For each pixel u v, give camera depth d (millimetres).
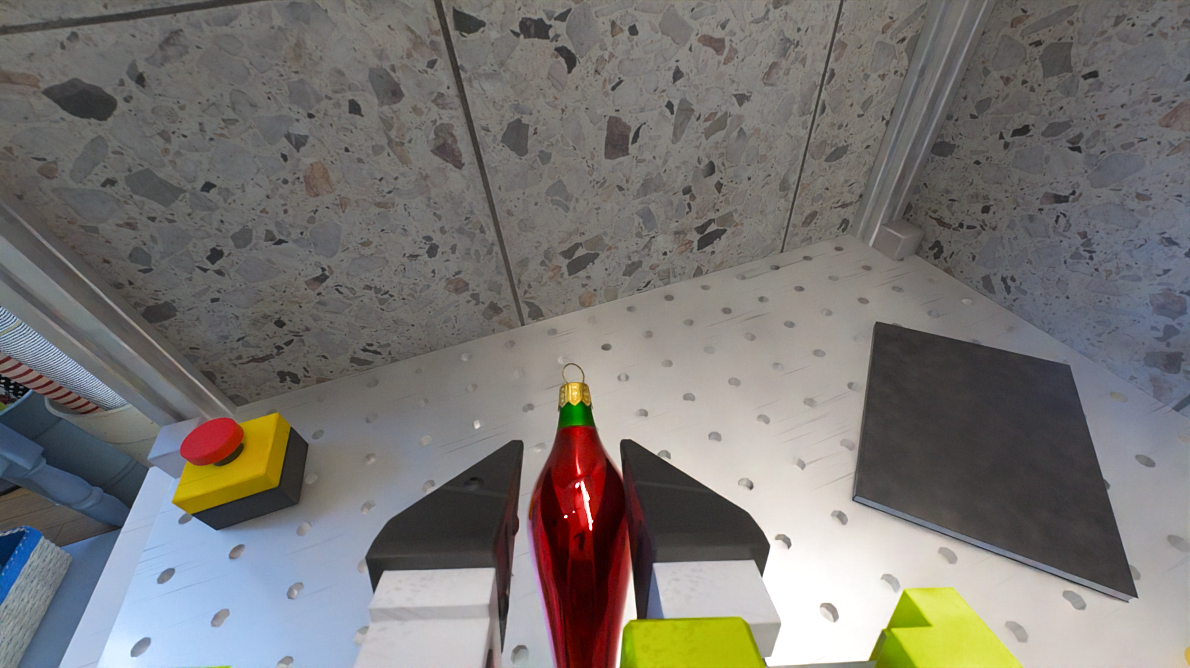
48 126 298
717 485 379
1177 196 361
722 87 439
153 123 315
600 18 366
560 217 470
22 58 275
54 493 1018
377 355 503
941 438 384
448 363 510
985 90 466
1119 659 276
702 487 120
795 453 395
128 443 959
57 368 802
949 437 384
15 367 848
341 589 340
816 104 487
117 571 365
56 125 299
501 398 466
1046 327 475
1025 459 365
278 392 490
